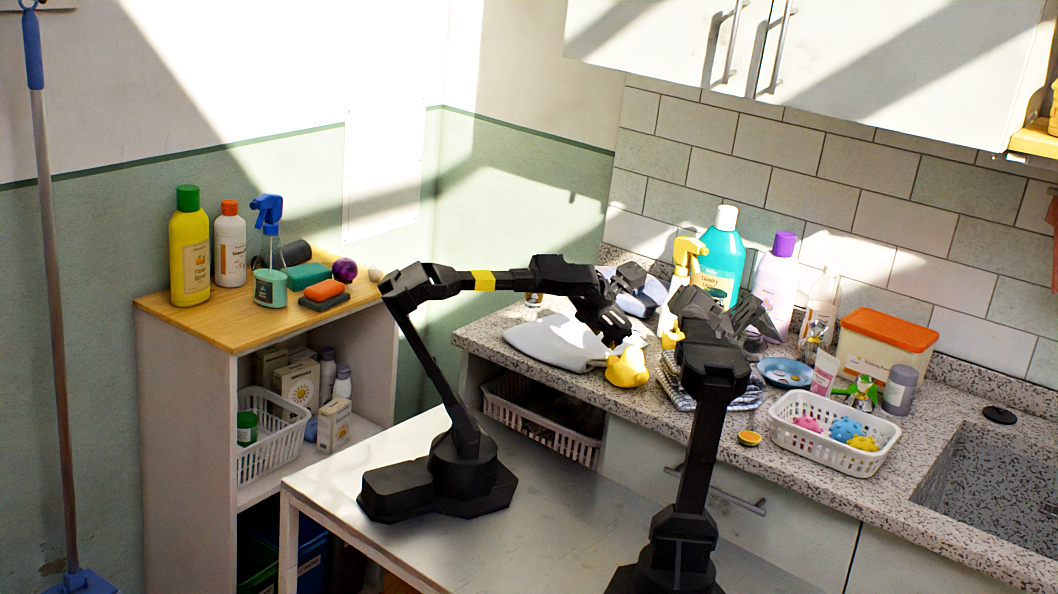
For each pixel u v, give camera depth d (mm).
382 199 2708
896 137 2108
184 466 2213
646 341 2215
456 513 1822
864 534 1747
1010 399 2102
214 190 2246
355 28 2446
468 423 1814
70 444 2031
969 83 1731
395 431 2070
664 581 1592
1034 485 1990
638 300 2346
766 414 1966
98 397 2165
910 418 2014
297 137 2398
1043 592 1578
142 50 2001
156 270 2185
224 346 2012
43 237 1857
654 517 1605
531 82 2608
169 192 2151
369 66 2523
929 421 2011
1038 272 2020
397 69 2609
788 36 1887
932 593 1704
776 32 1898
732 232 2259
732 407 1960
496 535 1789
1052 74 1924
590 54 2137
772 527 1848
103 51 1936
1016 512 2021
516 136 2679
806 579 1836
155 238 2158
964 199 2063
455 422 1815
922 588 1712
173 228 2077
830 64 1855
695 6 1976
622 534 1830
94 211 2022
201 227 2110
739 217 2356
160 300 2165
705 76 2001
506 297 2842
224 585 2241
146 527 2370
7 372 1977
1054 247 1909
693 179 2399
